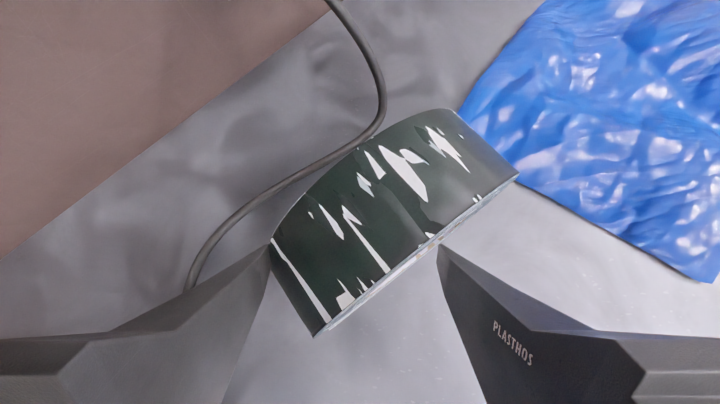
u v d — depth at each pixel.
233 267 0.101
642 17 0.265
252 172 0.249
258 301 0.111
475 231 0.217
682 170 0.201
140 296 0.222
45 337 0.055
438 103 0.257
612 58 0.251
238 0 0.271
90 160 0.276
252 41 0.310
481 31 0.280
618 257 0.203
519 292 0.086
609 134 0.213
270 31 0.317
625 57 0.248
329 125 0.259
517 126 0.230
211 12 0.262
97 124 0.259
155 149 0.266
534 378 0.069
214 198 0.244
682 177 0.201
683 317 0.188
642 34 0.246
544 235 0.212
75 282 0.230
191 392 0.075
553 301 0.197
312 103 0.268
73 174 0.274
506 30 0.278
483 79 0.247
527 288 0.201
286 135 0.259
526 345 0.071
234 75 0.323
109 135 0.272
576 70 0.251
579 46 0.260
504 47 0.271
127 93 0.259
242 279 0.098
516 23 0.279
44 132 0.235
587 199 0.210
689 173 0.200
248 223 0.234
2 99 0.205
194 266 0.218
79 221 0.248
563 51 0.253
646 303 0.192
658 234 0.197
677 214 0.195
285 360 0.199
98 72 0.233
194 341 0.075
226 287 0.088
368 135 0.242
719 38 0.226
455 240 0.216
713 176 0.198
